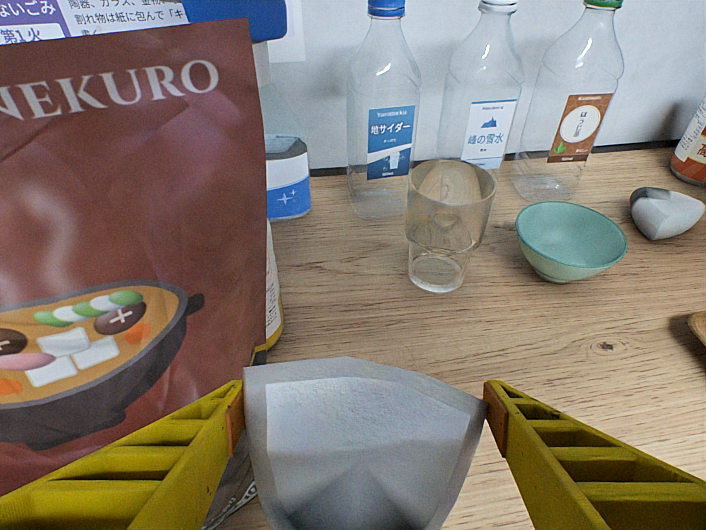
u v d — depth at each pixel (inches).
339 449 4.23
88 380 5.83
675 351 13.61
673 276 15.99
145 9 15.63
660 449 11.39
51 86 4.35
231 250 6.30
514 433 4.18
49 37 15.74
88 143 4.83
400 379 4.55
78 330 5.48
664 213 16.66
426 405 4.41
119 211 5.20
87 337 5.58
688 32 19.38
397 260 16.57
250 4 13.23
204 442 3.84
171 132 5.11
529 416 4.52
